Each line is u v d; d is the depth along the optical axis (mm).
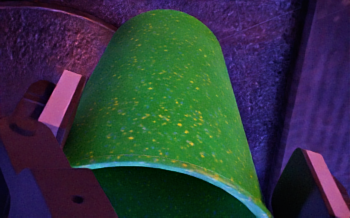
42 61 337
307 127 475
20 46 343
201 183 223
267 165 535
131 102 169
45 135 123
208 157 153
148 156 142
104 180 222
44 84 157
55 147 120
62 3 382
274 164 518
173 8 395
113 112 166
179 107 168
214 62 208
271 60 441
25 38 349
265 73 450
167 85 178
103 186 220
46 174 102
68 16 377
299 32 413
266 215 151
